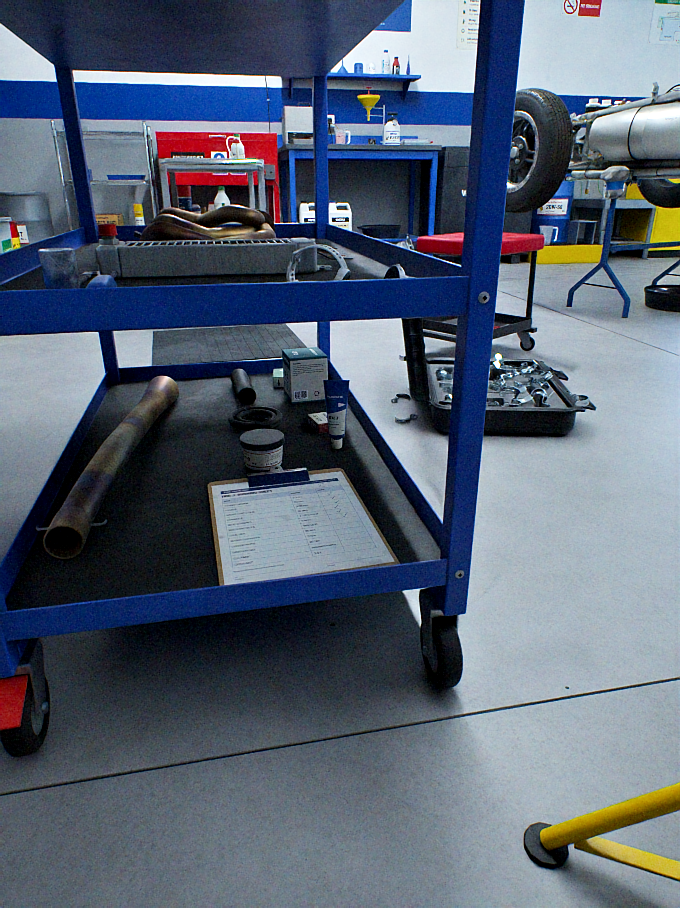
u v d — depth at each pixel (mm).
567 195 5260
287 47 1055
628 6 5142
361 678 835
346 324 2963
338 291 582
